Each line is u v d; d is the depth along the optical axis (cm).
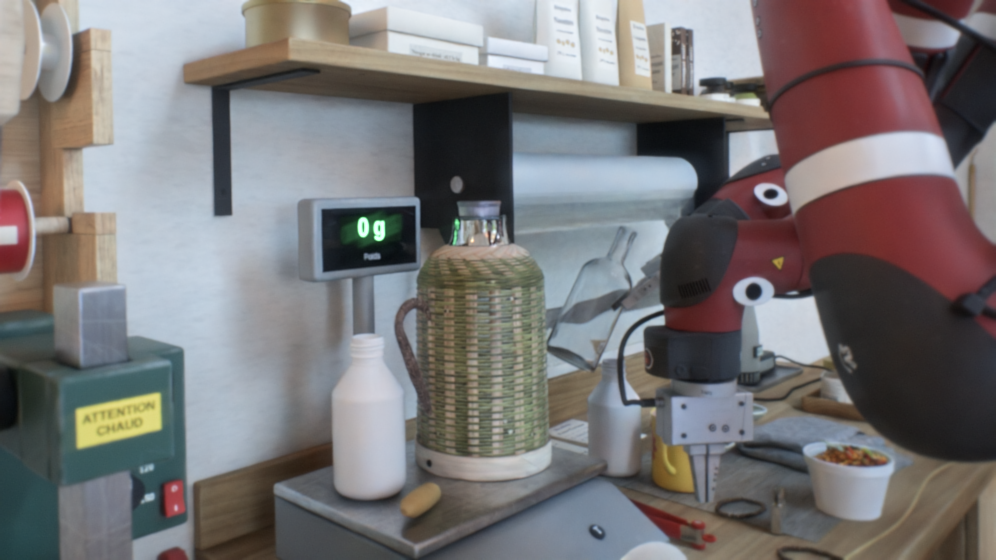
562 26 128.1
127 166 91.4
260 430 104.0
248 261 102.6
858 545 94.5
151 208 93.4
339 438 83.8
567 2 129.5
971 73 92.7
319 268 94.6
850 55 56.7
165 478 65.8
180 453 66.7
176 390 66.4
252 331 103.0
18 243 71.5
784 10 61.0
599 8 136.2
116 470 47.1
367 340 84.5
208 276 98.6
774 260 87.5
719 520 102.3
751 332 168.5
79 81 75.3
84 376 45.9
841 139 55.3
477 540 78.2
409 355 88.8
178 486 65.9
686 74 155.3
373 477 82.6
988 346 48.2
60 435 45.0
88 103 74.0
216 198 98.7
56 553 61.2
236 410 101.4
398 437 84.3
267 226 104.6
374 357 84.5
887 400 51.2
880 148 54.0
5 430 51.5
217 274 99.5
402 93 109.2
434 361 90.7
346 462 83.2
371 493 82.7
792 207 59.4
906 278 50.9
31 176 82.8
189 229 96.8
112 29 90.1
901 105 54.9
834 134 55.7
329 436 111.9
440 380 90.4
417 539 74.1
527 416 90.0
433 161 119.6
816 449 109.0
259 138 103.7
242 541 98.4
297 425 108.0
